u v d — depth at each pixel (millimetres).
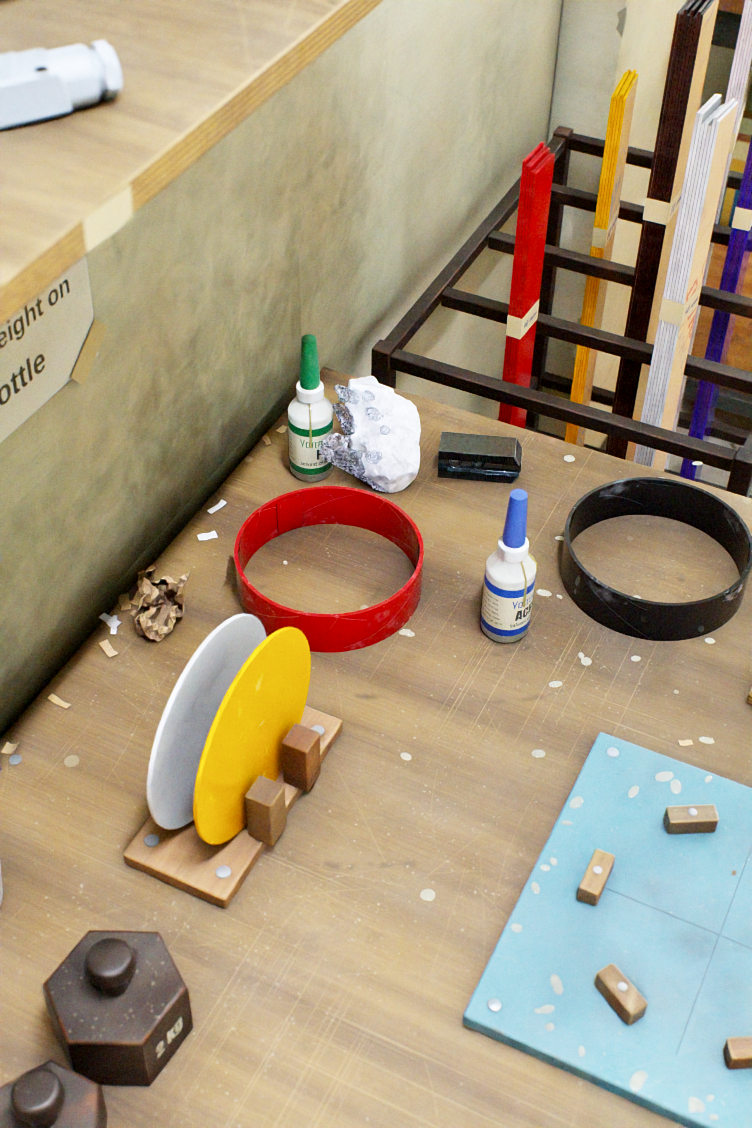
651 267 1451
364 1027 902
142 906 962
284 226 1253
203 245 1134
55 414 1018
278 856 991
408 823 1012
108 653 1122
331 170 1304
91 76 648
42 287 587
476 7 1499
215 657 933
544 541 1221
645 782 1026
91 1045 838
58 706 1084
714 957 928
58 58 644
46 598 1087
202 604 1162
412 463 1247
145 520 1192
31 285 580
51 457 1031
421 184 1516
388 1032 900
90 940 885
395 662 1120
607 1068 873
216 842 950
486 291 1838
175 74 691
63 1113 818
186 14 738
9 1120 815
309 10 744
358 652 1127
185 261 1116
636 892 961
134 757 1051
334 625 1106
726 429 1944
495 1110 866
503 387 1413
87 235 604
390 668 1116
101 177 621
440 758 1054
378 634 1129
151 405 1139
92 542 1123
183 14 738
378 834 1005
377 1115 862
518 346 1432
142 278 1066
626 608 1126
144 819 1012
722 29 2079
